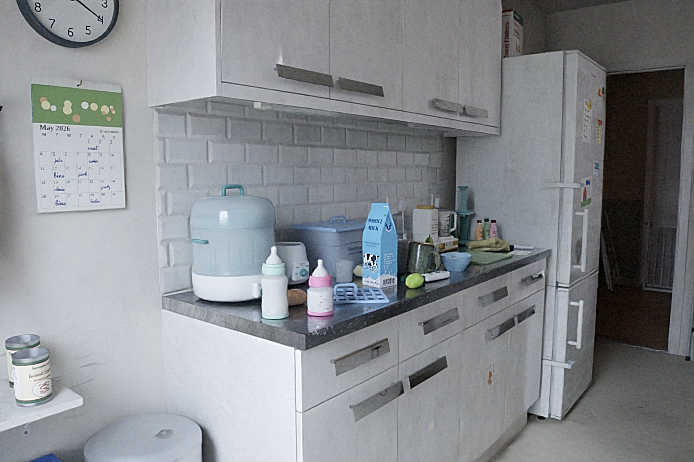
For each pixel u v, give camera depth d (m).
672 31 3.430
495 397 2.127
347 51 1.650
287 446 1.248
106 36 1.365
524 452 2.350
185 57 1.341
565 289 2.506
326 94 1.587
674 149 5.511
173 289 1.575
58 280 1.313
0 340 1.212
